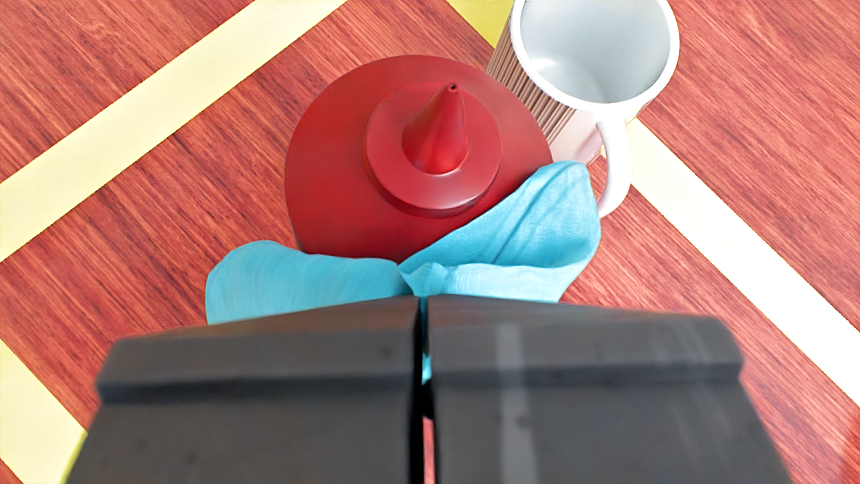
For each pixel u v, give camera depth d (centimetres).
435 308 8.7
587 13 36.6
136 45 39.0
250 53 39.7
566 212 18.4
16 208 36.0
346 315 7.8
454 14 42.0
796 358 39.2
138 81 38.5
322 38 40.6
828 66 44.4
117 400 5.5
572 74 41.0
